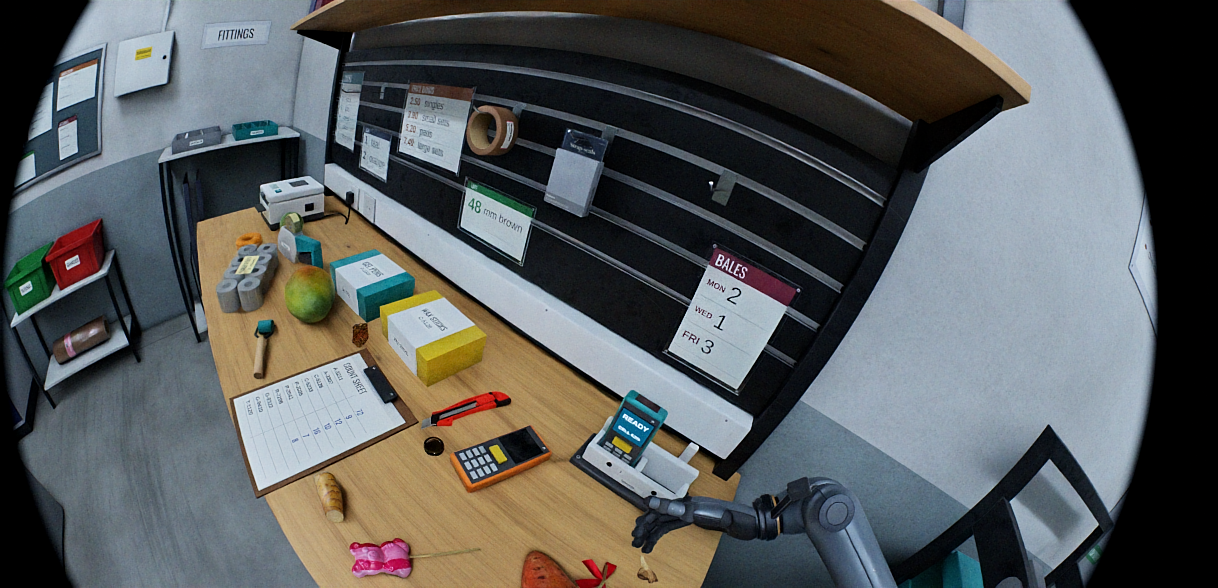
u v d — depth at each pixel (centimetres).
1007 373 29.4
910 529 45.5
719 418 59.1
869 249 38.6
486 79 65.8
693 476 53.7
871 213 38.1
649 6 39.5
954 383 37.4
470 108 70.7
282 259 81.3
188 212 99.7
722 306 55.7
